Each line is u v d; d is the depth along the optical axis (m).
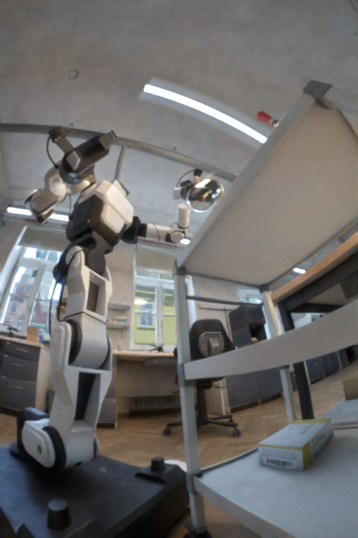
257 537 0.166
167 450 0.901
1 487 0.144
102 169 2.533
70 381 0.385
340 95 0.133
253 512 0.122
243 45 1.153
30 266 2.614
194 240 0.484
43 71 1.089
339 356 3.098
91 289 0.639
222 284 3.777
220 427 1.356
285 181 0.330
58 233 2.900
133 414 2.069
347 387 0.666
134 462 0.698
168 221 3.646
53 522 0.097
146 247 3.548
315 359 2.770
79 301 0.542
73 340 0.445
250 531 0.190
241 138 2.287
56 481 0.247
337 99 0.139
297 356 0.176
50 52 0.926
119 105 1.760
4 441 0.518
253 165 0.305
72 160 0.292
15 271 2.438
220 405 1.871
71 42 0.911
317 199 0.367
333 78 1.274
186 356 0.428
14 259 2.439
